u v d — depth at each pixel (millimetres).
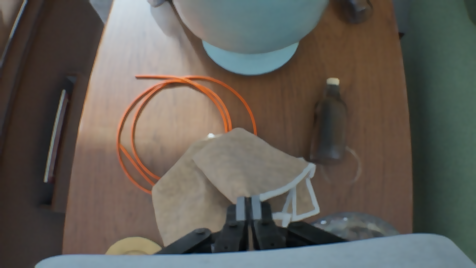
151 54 427
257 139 370
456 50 439
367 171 377
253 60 397
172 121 399
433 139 471
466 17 431
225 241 157
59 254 633
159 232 360
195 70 418
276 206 322
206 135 393
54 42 589
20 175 507
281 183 307
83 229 360
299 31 293
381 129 392
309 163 356
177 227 323
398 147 385
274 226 177
